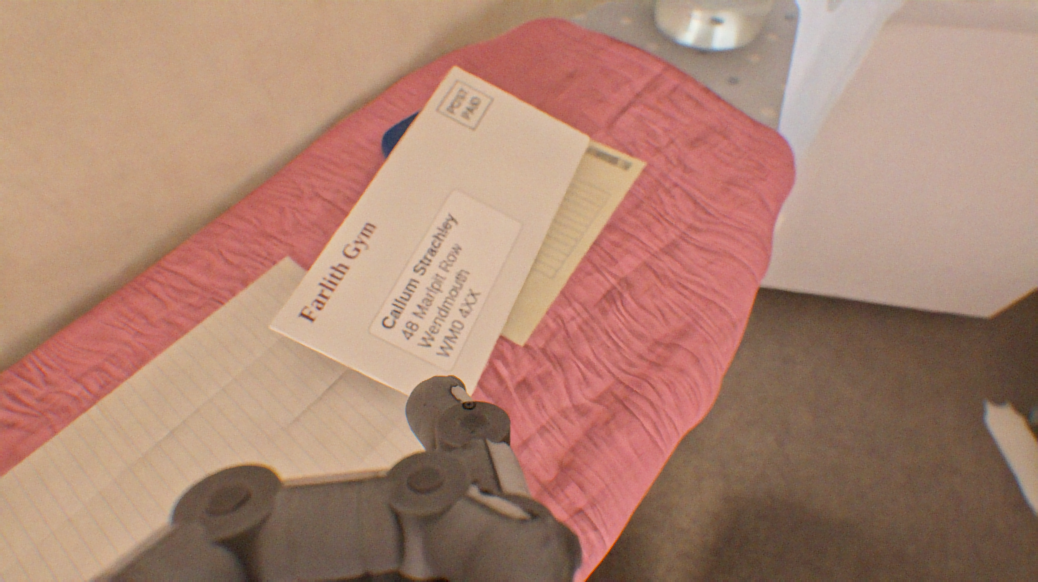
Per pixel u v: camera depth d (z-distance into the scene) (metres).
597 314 0.324
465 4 0.496
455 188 0.333
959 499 1.086
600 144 0.406
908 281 1.184
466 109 0.361
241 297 0.332
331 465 0.275
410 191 0.324
